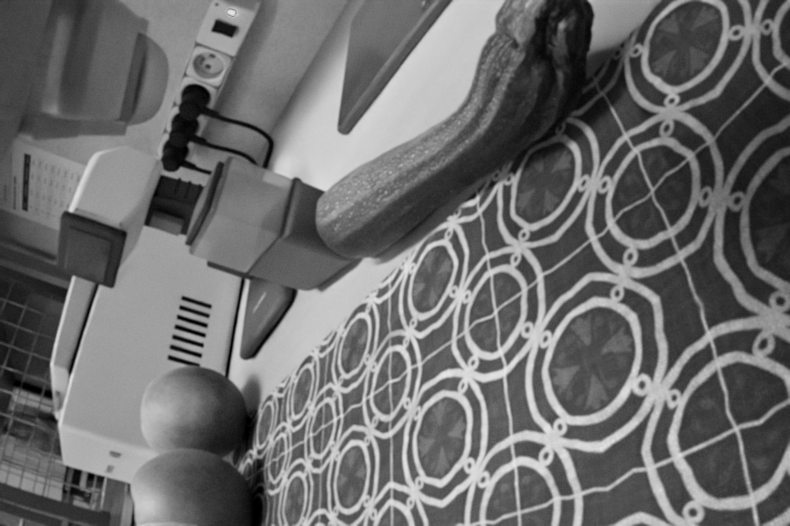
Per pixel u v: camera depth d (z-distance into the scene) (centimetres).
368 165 22.0
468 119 16.7
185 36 62.3
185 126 66.6
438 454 16.8
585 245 14.0
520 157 18.1
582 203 14.6
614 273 12.8
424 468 17.2
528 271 15.9
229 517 27.2
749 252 9.3
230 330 51.6
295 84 69.0
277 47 64.4
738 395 8.5
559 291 14.4
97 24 6.3
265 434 33.5
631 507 9.8
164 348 46.8
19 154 76.3
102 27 6.5
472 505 14.4
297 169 50.2
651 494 9.5
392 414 20.3
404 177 19.8
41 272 94.3
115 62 7.5
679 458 9.3
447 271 20.2
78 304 44.3
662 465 9.6
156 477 26.8
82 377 41.1
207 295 52.2
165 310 48.9
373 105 35.7
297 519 24.8
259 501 30.4
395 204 20.7
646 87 13.4
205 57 62.1
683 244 11.0
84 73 6.4
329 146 42.4
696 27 11.9
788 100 8.9
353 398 23.8
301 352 32.6
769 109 9.4
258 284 43.5
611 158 14.1
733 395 8.6
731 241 9.8
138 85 10.5
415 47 32.1
